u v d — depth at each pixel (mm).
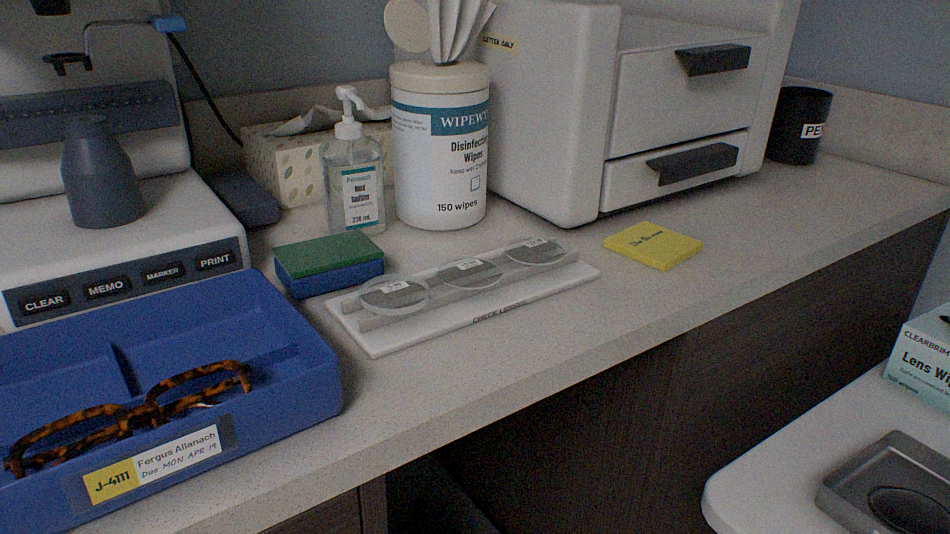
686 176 741
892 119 910
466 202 703
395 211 761
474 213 719
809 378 839
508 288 587
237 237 576
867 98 930
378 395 462
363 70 947
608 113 665
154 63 625
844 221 759
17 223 570
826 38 976
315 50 894
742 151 834
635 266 648
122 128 608
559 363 502
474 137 674
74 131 533
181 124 665
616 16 617
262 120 869
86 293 518
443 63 694
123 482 356
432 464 1091
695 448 719
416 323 533
